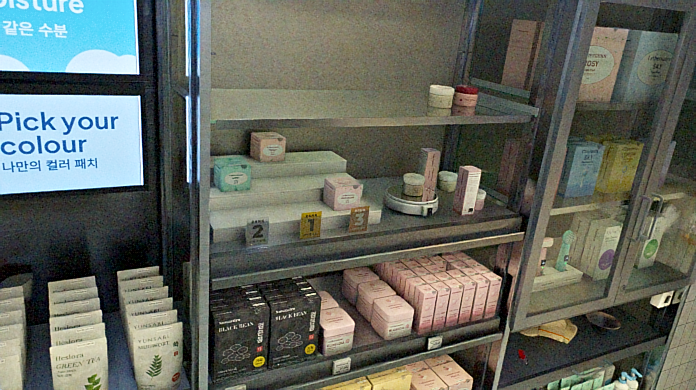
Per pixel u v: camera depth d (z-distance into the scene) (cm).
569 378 214.6
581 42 132.4
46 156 122.6
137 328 117.4
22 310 120.5
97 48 120.0
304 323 128.6
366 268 165.2
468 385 167.2
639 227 171.9
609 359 196.2
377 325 146.6
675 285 195.2
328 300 145.6
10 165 119.9
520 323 160.0
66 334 110.3
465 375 168.4
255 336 123.0
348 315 139.7
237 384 123.6
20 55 114.0
